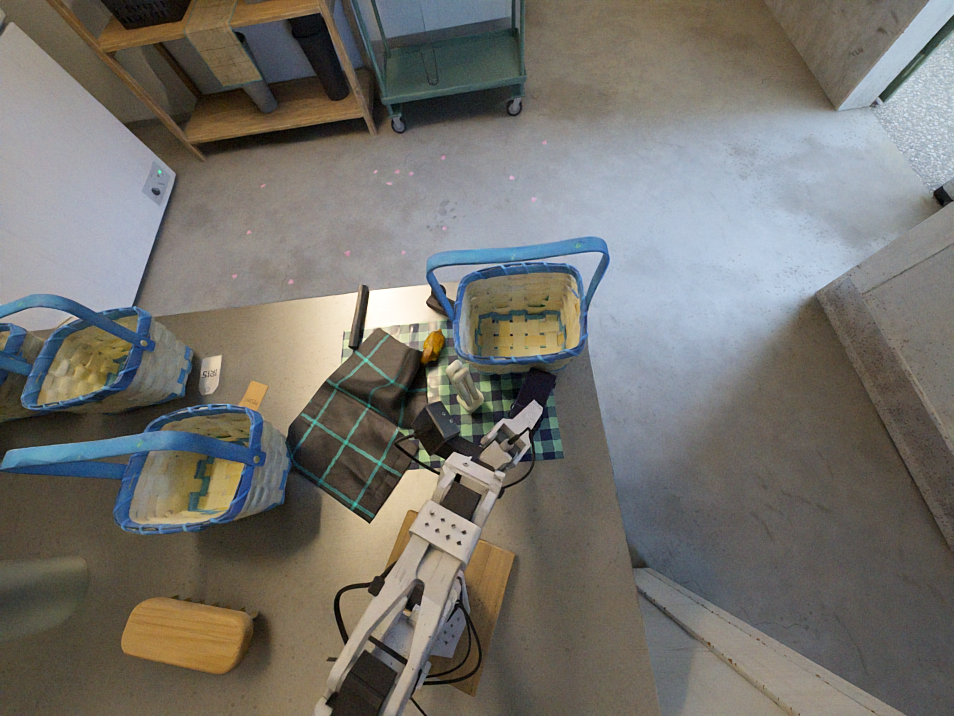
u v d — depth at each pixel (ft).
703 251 5.313
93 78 7.083
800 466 4.144
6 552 1.805
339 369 1.962
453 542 0.893
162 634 1.442
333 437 1.819
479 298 1.803
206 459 1.810
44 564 1.761
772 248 5.205
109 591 1.681
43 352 1.789
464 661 1.295
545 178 6.176
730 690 1.657
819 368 4.519
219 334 2.149
